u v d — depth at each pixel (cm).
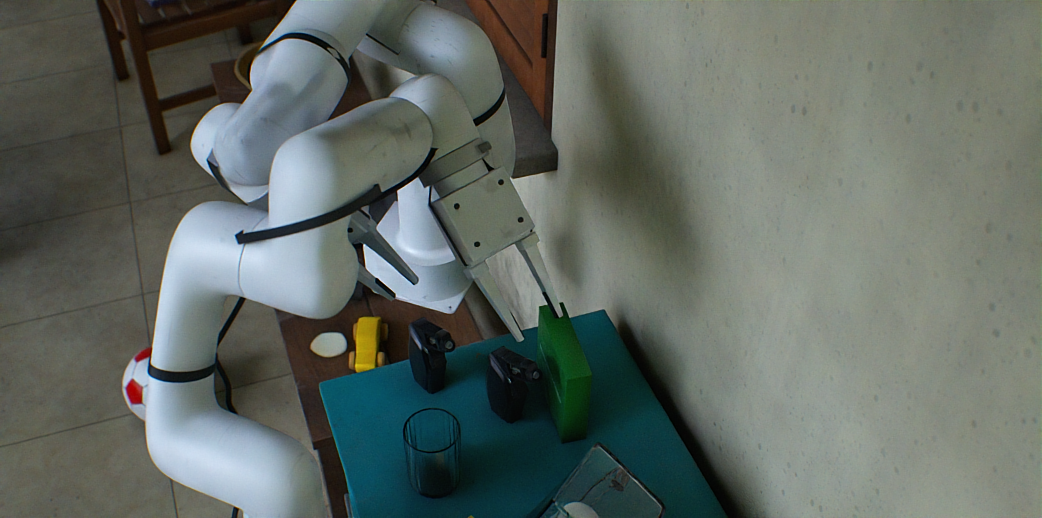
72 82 335.3
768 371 109.1
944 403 81.5
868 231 86.2
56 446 227.9
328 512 218.8
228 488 91.5
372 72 294.6
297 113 97.4
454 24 109.9
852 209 87.7
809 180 93.1
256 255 86.8
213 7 292.1
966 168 72.9
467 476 124.4
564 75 146.8
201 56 348.6
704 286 119.3
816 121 89.8
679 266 124.6
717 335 119.0
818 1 85.1
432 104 102.2
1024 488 74.4
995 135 69.3
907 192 80.0
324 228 84.3
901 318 84.6
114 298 262.9
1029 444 72.9
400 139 92.7
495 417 131.1
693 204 117.0
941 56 72.6
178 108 325.7
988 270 73.1
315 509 95.5
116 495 219.3
